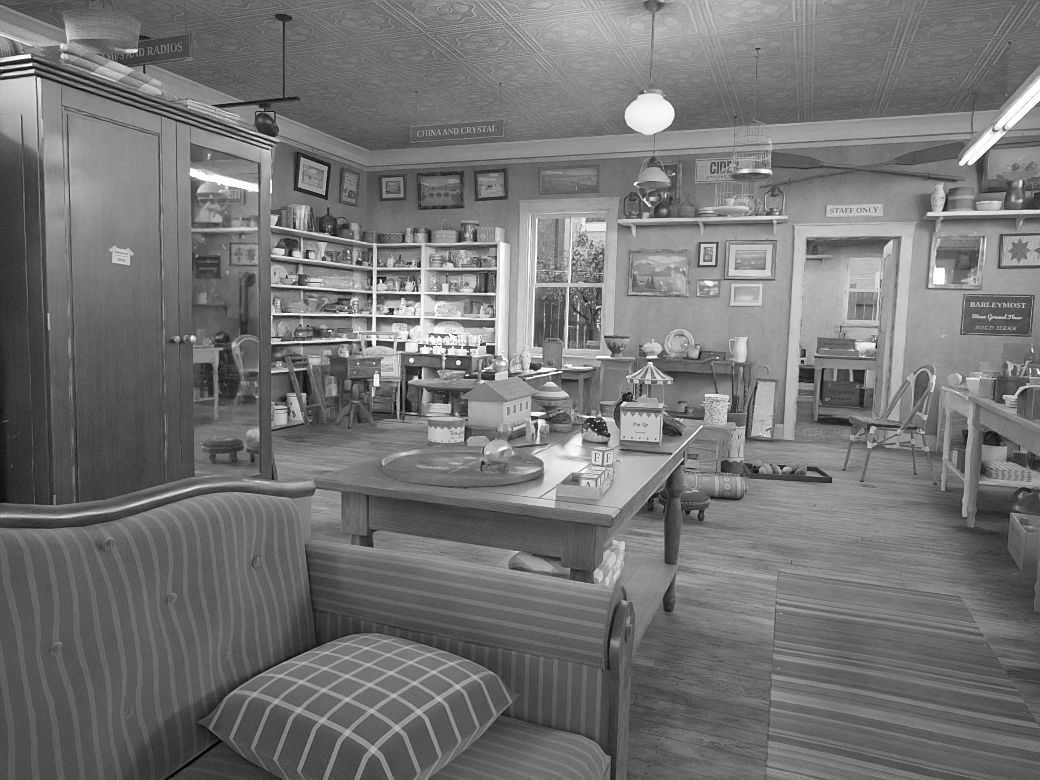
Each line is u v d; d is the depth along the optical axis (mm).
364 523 1858
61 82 2445
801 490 5159
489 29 4921
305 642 1478
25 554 985
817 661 2549
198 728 1213
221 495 1349
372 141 8261
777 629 2805
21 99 2403
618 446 2409
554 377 6017
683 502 4211
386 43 5229
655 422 2413
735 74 5688
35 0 4646
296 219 7467
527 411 2661
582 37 5018
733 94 6192
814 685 2380
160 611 1179
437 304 8685
